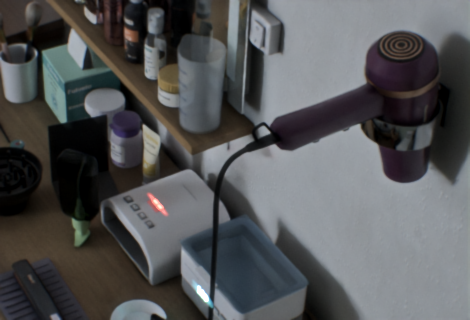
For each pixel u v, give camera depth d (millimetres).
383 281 1700
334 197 1745
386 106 1365
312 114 1317
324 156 1732
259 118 1868
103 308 1884
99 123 2077
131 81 1964
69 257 1972
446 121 1450
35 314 1862
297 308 1808
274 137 1306
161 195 1979
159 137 2041
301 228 1864
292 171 1830
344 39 1587
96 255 1979
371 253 1705
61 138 2066
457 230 1502
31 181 2026
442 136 1467
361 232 1710
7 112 2277
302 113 1315
